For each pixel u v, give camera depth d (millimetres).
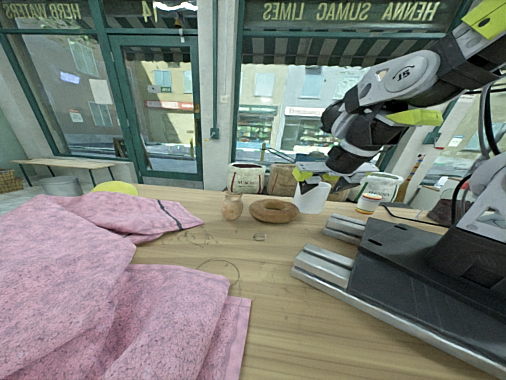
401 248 203
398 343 147
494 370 126
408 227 258
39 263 158
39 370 114
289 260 239
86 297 131
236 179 1743
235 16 1506
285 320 159
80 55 8013
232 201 309
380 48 2665
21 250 176
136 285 181
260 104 11177
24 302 134
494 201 139
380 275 169
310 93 10530
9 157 2278
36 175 2570
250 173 1697
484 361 127
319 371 125
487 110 181
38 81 2273
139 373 99
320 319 162
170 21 2543
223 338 139
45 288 147
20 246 181
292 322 158
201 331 127
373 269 177
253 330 149
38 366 116
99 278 148
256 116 11699
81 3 1810
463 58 149
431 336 142
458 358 137
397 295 148
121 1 1767
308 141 13359
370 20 1625
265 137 12441
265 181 2223
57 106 7495
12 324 121
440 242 170
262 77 10449
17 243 183
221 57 1626
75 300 130
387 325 161
